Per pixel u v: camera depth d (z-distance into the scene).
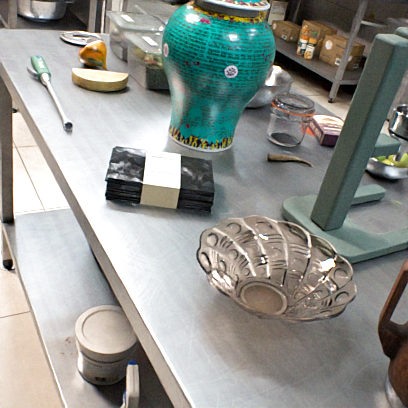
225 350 0.607
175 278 0.701
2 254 1.879
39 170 2.544
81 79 1.216
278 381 0.582
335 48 4.453
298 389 0.577
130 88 1.281
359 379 0.606
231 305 0.675
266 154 1.093
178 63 0.941
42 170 2.549
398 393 0.561
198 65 0.921
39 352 1.620
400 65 0.689
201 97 0.968
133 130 1.077
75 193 0.835
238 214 0.869
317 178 1.039
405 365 0.543
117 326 1.300
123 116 1.128
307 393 0.575
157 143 1.045
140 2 6.241
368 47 4.666
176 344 0.602
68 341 1.402
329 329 0.669
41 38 1.495
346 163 0.766
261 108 1.326
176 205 0.845
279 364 0.604
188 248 0.763
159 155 0.912
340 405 0.569
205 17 0.909
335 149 0.781
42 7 2.884
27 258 1.657
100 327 1.287
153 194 0.833
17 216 1.836
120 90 1.257
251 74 0.941
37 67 1.224
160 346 0.595
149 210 0.831
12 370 1.547
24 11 2.901
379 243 0.829
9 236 1.734
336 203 0.798
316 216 0.836
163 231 0.789
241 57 0.912
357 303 0.725
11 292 1.816
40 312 1.473
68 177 0.873
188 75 0.941
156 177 0.844
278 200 0.934
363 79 0.718
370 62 0.704
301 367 0.606
